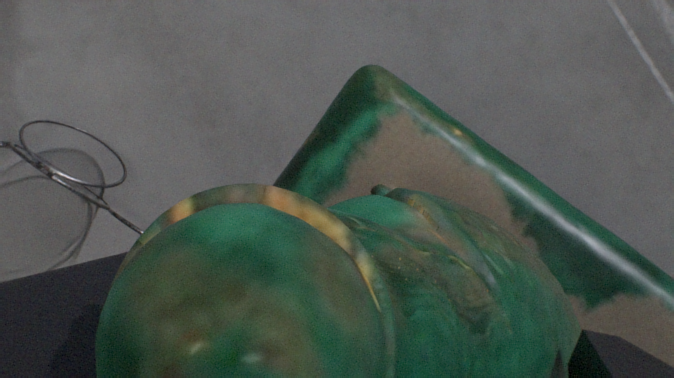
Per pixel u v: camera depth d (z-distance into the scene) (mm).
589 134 381
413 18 390
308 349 74
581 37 386
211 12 394
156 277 80
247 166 386
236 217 83
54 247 385
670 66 383
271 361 71
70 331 98
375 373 81
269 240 80
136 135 389
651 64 384
